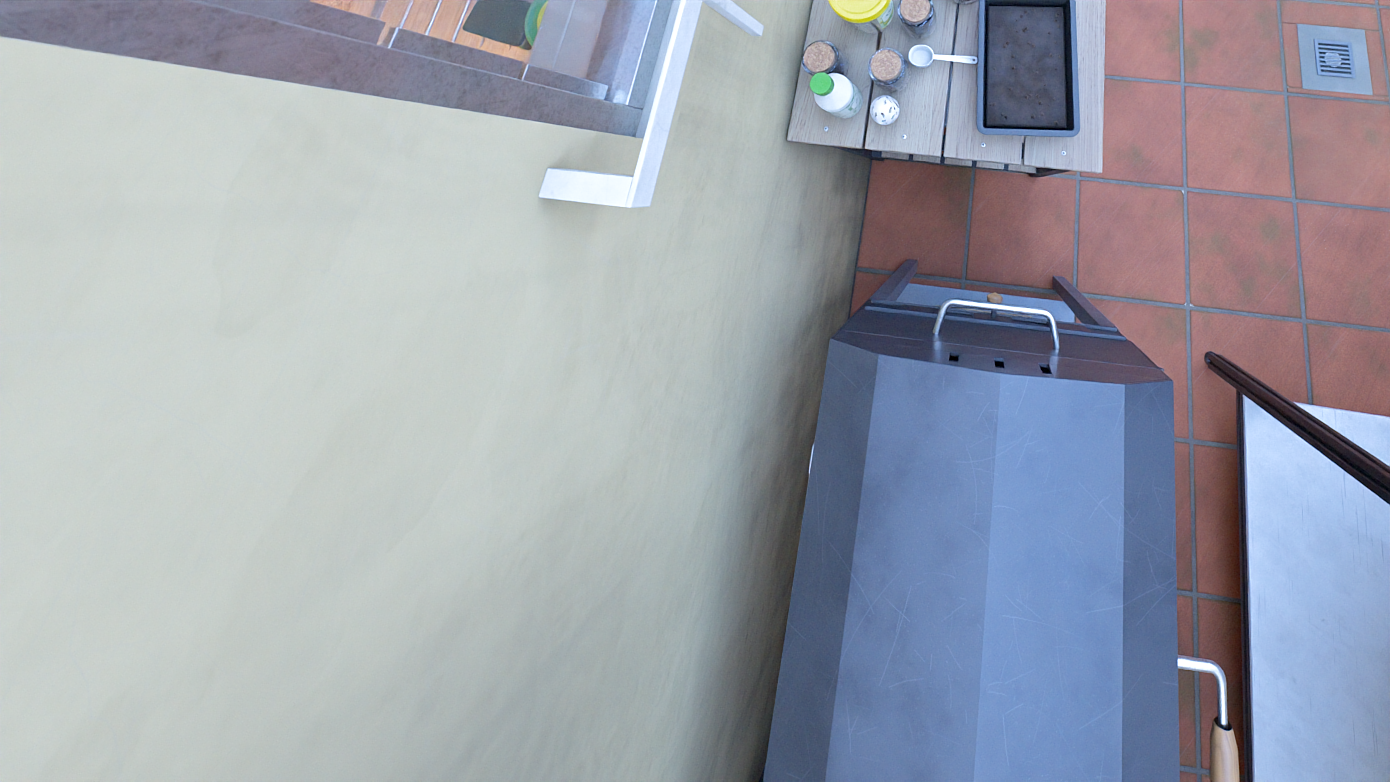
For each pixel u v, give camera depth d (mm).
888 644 589
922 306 951
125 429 211
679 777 719
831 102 799
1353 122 1651
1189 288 1526
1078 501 623
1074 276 1543
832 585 620
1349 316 1494
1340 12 1756
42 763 198
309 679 281
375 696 315
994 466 626
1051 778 553
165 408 221
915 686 576
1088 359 752
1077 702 572
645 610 599
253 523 252
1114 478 633
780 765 590
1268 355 1471
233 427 242
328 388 278
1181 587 1327
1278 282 1524
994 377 654
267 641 262
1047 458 633
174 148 217
